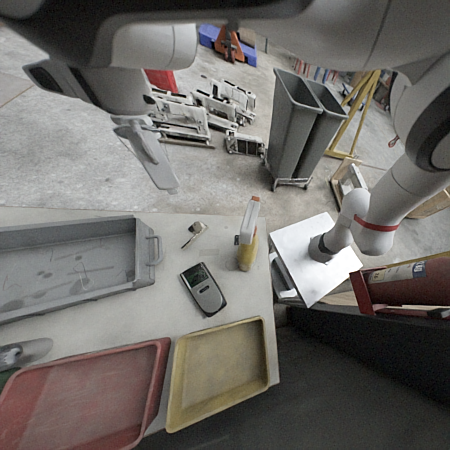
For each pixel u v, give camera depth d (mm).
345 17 109
